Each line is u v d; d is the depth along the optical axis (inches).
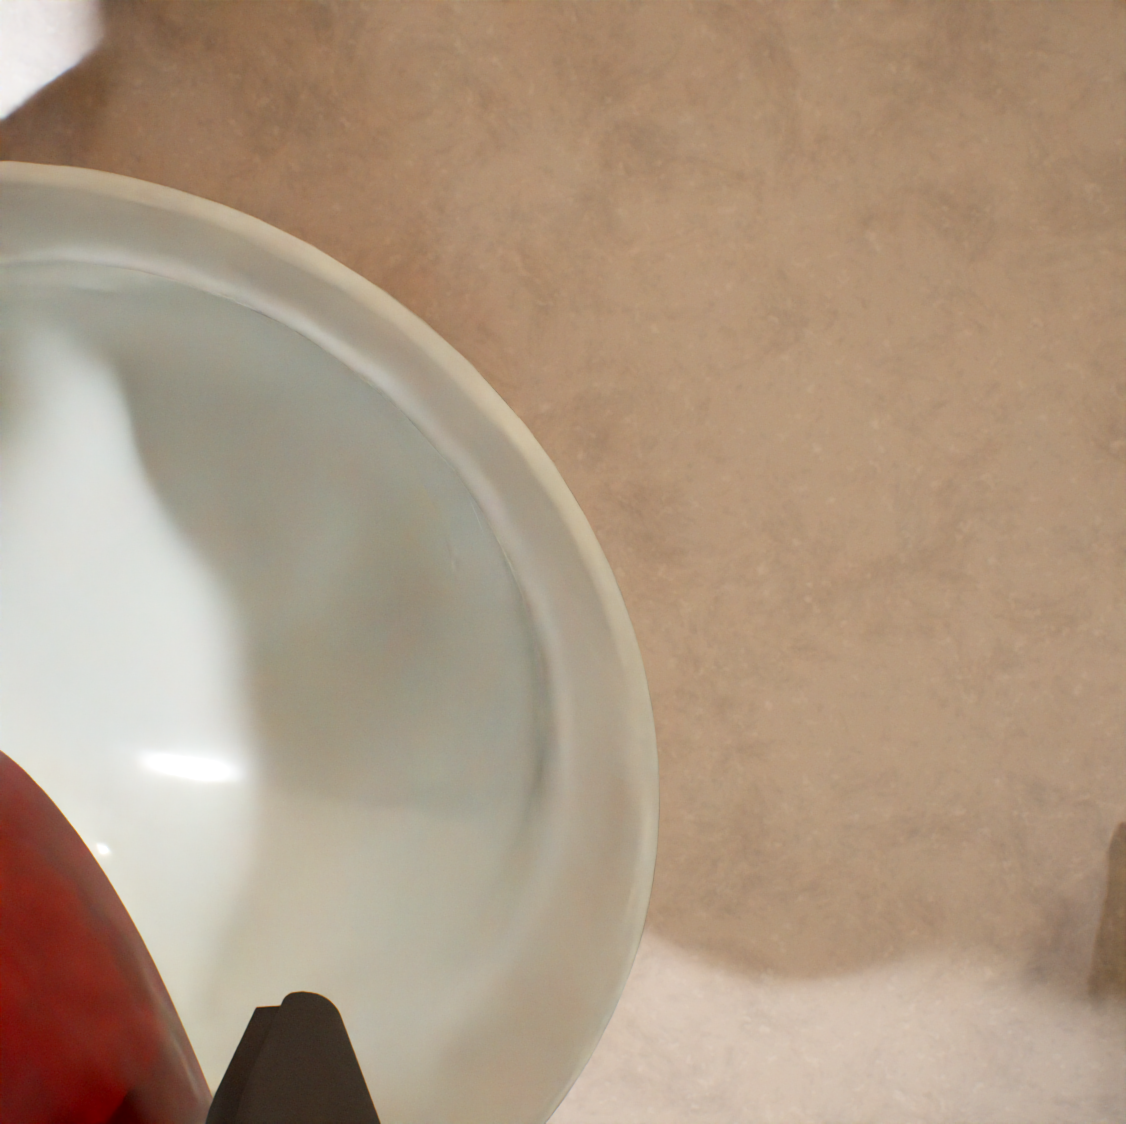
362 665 8.07
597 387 8.11
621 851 6.39
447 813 7.82
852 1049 8.76
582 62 7.79
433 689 7.98
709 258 7.95
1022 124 7.74
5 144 8.03
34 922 3.45
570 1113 8.94
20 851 3.56
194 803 8.25
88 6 7.87
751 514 8.20
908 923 8.60
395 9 7.79
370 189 7.97
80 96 7.96
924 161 7.80
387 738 8.09
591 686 6.31
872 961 8.65
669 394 8.10
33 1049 3.28
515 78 7.83
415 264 8.04
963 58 7.69
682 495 8.20
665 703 8.43
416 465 7.71
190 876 8.20
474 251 8.01
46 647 8.16
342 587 8.01
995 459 8.07
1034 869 8.50
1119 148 7.74
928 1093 8.79
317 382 7.71
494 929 7.03
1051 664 8.27
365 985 7.57
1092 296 7.88
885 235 7.88
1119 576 8.16
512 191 7.94
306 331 6.23
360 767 8.13
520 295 8.04
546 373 8.11
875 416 8.06
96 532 8.04
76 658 8.17
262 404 7.82
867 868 8.55
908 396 8.03
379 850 7.99
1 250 6.25
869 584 8.24
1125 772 8.36
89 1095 3.34
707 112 7.81
